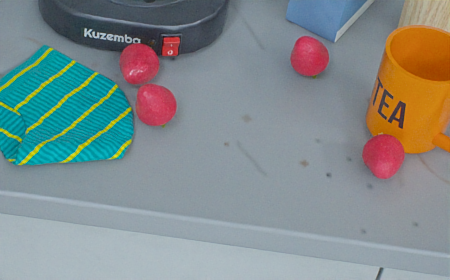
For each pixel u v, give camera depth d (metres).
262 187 0.886
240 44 1.017
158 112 0.885
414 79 0.873
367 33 1.056
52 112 0.904
